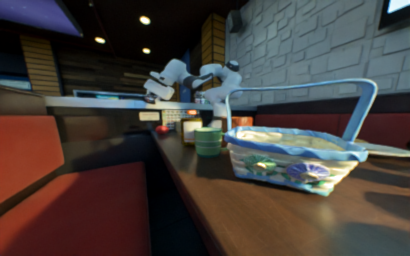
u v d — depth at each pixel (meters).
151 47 2.662
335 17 0.920
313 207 0.156
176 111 0.992
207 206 0.159
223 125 0.437
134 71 3.247
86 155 0.756
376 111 0.717
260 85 1.548
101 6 1.658
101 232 0.334
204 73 0.772
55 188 0.541
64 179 0.617
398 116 0.642
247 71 1.711
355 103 0.785
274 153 0.160
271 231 0.124
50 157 0.572
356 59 0.848
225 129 0.428
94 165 0.782
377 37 0.774
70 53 2.623
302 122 1.024
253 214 0.146
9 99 0.454
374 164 0.288
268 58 1.431
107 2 1.600
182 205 0.876
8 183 0.389
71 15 1.663
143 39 2.381
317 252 0.105
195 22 1.955
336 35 0.921
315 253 0.104
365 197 0.174
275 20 1.322
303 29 1.097
